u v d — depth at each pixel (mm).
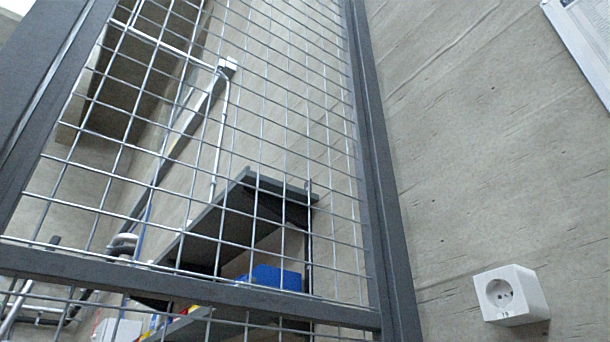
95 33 523
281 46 1799
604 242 468
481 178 645
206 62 3539
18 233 5951
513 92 646
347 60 941
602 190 488
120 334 2217
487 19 751
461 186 674
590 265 472
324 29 1428
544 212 540
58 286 5922
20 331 5401
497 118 657
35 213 6219
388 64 992
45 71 441
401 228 698
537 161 572
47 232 6188
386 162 776
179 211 2480
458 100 746
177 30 5610
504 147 627
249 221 1164
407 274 645
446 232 669
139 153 6420
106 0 564
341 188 989
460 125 721
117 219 5904
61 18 488
